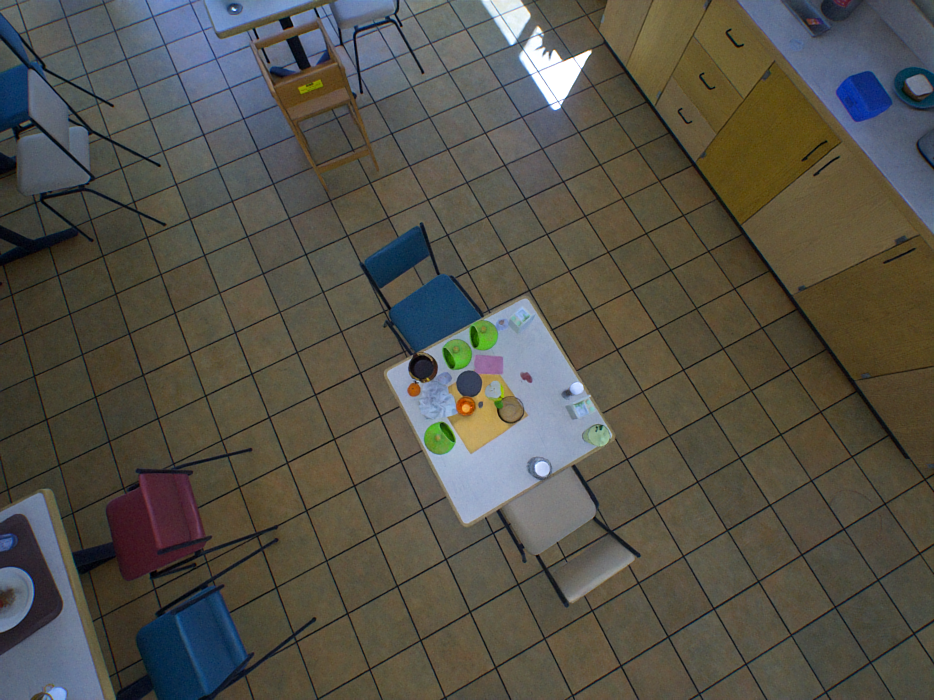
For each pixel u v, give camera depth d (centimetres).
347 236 268.9
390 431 240.6
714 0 210.6
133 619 218.1
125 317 255.7
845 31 194.4
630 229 270.5
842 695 211.3
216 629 162.0
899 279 191.9
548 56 301.9
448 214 272.5
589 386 246.9
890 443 239.9
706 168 262.5
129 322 255.0
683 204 274.7
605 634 217.3
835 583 223.1
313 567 224.2
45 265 263.4
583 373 248.7
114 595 220.6
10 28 222.8
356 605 219.9
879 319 208.3
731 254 266.6
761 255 263.8
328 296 259.3
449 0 313.4
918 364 201.2
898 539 228.2
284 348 251.6
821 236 215.8
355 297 259.2
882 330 209.4
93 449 237.9
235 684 211.5
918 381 204.8
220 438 239.4
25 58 220.8
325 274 262.6
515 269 263.8
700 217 272.6
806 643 216.5
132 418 241.8
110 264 263.7
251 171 279.4
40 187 225.7
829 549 226.9
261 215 271.9
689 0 222.5
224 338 253.0
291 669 213.1
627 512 230.9
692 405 244.5
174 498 170.8
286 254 265.7
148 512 152.6
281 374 248.0
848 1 187.1
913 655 215.4
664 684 212.1
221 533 227.7
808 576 223.8
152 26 306.9
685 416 243.1
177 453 237.4
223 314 256.4
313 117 289.3
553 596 221.2
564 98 293.8
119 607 219.5
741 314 257.5
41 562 153.2
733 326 255.7
